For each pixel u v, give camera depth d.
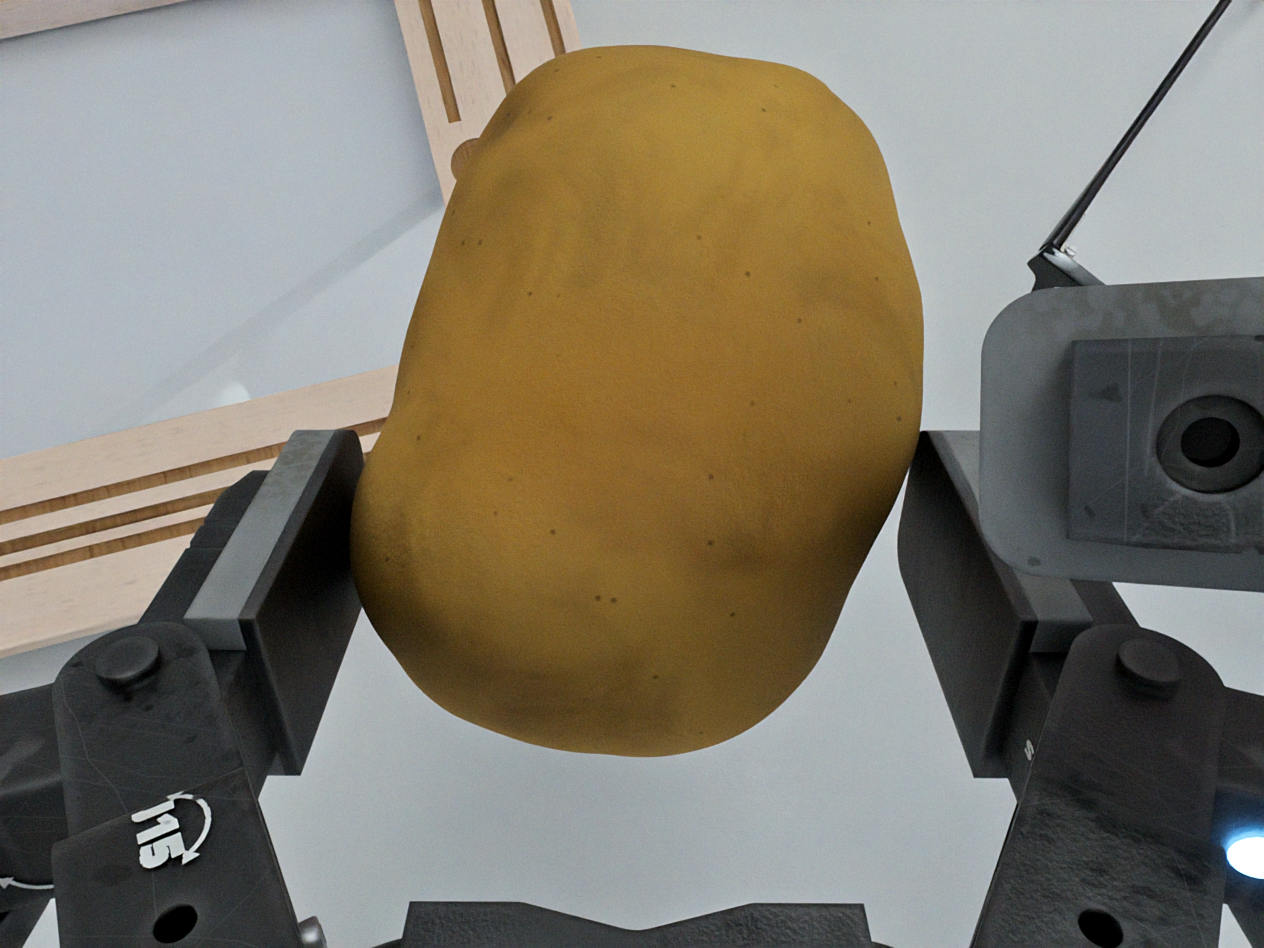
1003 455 0.073
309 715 0.102
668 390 0.095
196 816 0.062
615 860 0.228
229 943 0.055
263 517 0.100
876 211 0.110
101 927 0.056
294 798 0.227
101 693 0.078
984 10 0.259
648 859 0.228
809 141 0.105
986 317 0.248
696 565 0.096
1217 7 0.233
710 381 0.095
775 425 0.097
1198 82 0.259
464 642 0.098
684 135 0.098
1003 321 0.072
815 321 0.100
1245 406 0.062
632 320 0.095
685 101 0.100
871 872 0.230
